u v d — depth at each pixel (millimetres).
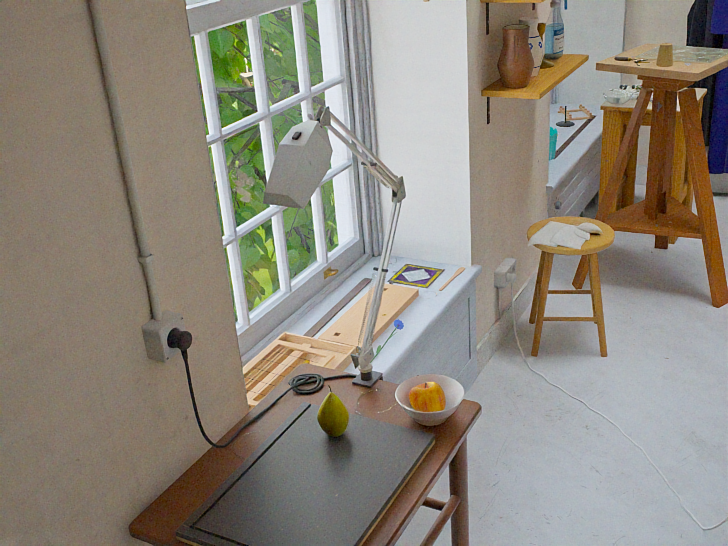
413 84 2780
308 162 1463
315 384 1873
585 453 2718
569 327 3447
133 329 1491
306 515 1463
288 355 2500
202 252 1631
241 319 2501
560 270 3924
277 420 1759
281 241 2612
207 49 2161
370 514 1454
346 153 2904
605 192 3603
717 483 2547
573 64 3054
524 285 3560
